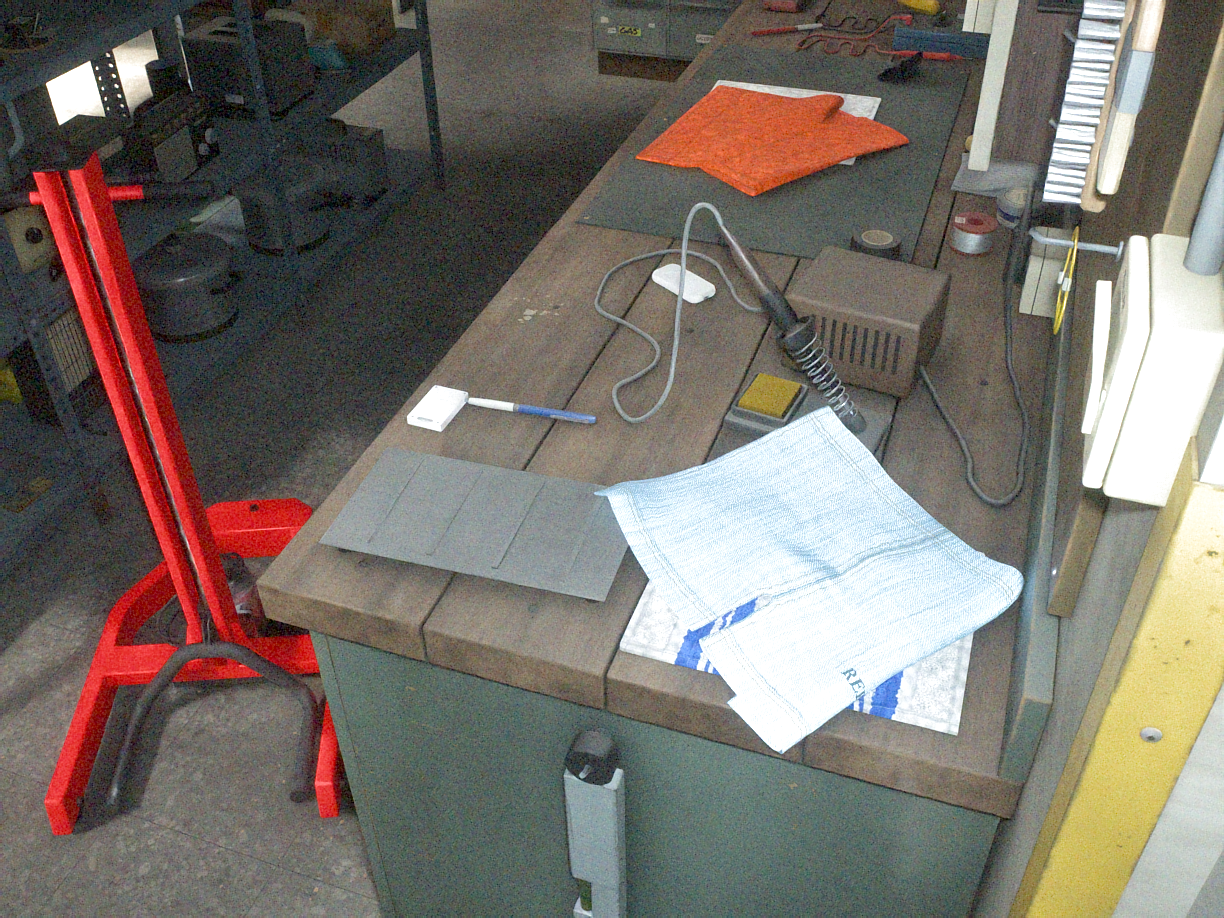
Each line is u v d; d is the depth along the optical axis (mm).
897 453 1125
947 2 2191
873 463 1095
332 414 2712
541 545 1007
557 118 4054
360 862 1795
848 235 1464
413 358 2890
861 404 1188
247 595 2033
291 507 2312
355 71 3062
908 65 1850
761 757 940
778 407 1139
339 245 3105
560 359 1260
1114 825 599
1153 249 522
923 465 1110
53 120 2969
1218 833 580
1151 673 531
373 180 3226
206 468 2562
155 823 1853
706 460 1132
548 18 4897
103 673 1989
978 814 893
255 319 2818
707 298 1356
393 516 1040
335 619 991
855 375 1191
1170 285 494
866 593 951
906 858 955
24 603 2243
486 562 992
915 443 1137
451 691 1032
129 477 2542
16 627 2193
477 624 958
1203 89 556
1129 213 773
